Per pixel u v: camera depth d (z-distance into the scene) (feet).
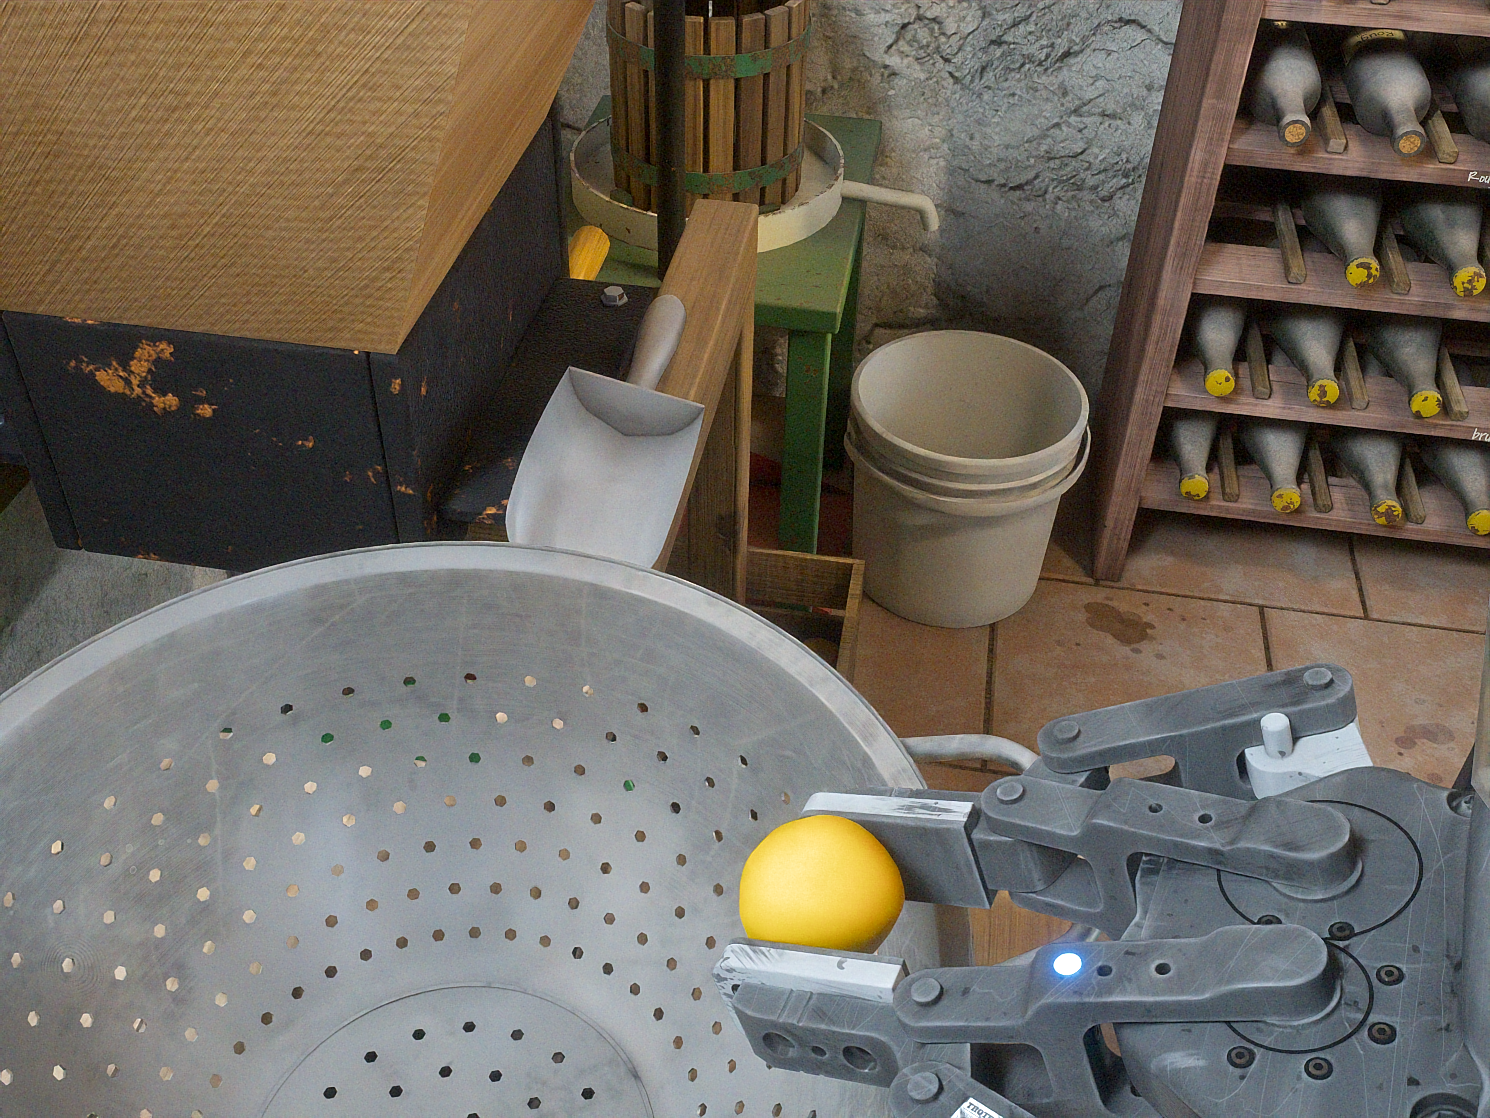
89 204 1.874
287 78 1.596
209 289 2.012
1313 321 5.538
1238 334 5.572
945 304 6.605
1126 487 5.819
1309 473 5.975
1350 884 0.778
